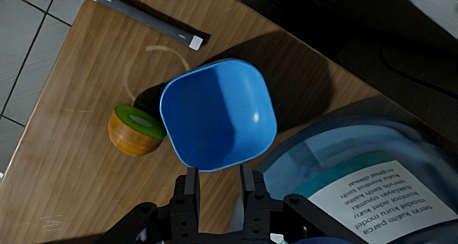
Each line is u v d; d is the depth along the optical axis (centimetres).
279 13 111.2
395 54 81.4
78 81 38.9
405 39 80.6
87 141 41.2
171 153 42.6
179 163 43.2
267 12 110.8
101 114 40.4
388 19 67.7
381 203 26.3
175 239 17.5
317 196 30.3
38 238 44.9
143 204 21.0
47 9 105.0
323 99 42.1
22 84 111.2
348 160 32.3
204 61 39.5
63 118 40.1
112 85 39.4
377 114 43.3
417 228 23.2
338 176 30.9
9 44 107.0
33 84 111.6
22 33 106.3
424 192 26.1
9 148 117.6
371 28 95.7
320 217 19.3
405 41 80.3
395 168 29.4
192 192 22.4
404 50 79.1
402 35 73.5
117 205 44.3
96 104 39.9
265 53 39.7
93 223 44.8
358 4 71.6
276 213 20.9
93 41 37.7
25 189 42.5
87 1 36.4
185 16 37.7
